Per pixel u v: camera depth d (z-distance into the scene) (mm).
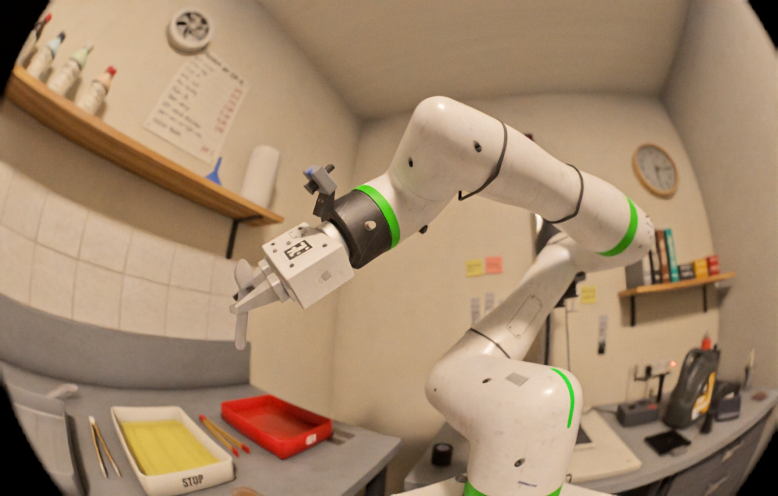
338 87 1356
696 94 531
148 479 109
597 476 295
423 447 969
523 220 1108
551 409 191
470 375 312
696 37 322
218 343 668
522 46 956
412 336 1158
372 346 1216
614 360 771
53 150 173
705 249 652
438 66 1178
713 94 398
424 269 1229
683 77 582
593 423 562
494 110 1321
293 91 1056
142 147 359
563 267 489
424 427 1002
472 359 355
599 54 838
